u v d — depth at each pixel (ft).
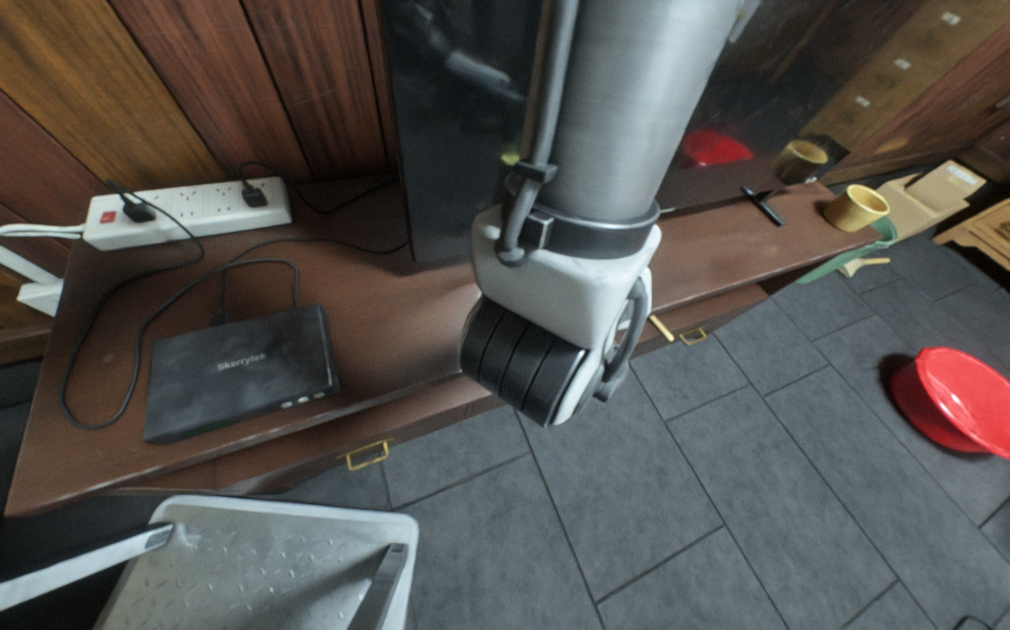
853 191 2.394
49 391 1.201
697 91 0.290
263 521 2.151
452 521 2.719
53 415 1.166
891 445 3.640
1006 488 3.571
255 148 1.732
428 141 1.018
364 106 1.756
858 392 3.937
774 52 1.219
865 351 4.278
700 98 1.279
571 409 0.522
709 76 0.294
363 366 1.408
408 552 2.177
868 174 5.148
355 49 1.535
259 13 1.324
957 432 3.452
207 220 1.557
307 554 2.098
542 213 0.350
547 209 0.351
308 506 2.230
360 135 1.878
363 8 1.422
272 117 1.641
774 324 4.294
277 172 1.498
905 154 5.214
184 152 1.631
